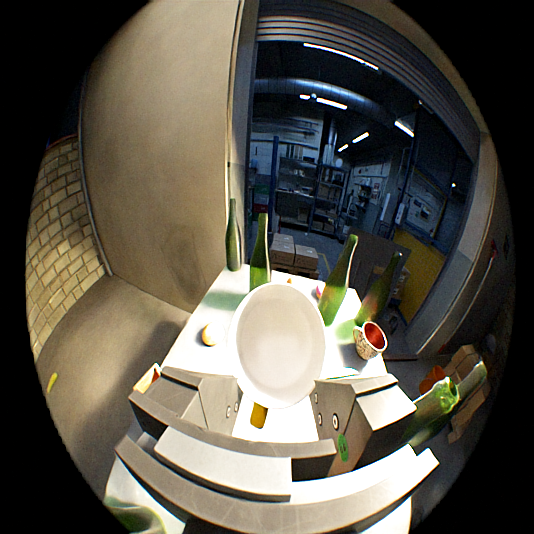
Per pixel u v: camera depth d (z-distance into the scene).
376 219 3.718
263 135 3.182
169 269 1.083
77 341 0.573
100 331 0.819
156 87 0.393
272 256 1.788
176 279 1.123
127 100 0.390
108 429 0.338
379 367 0.354
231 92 0.459
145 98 0.417
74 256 0.803
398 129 1.813
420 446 0.403
